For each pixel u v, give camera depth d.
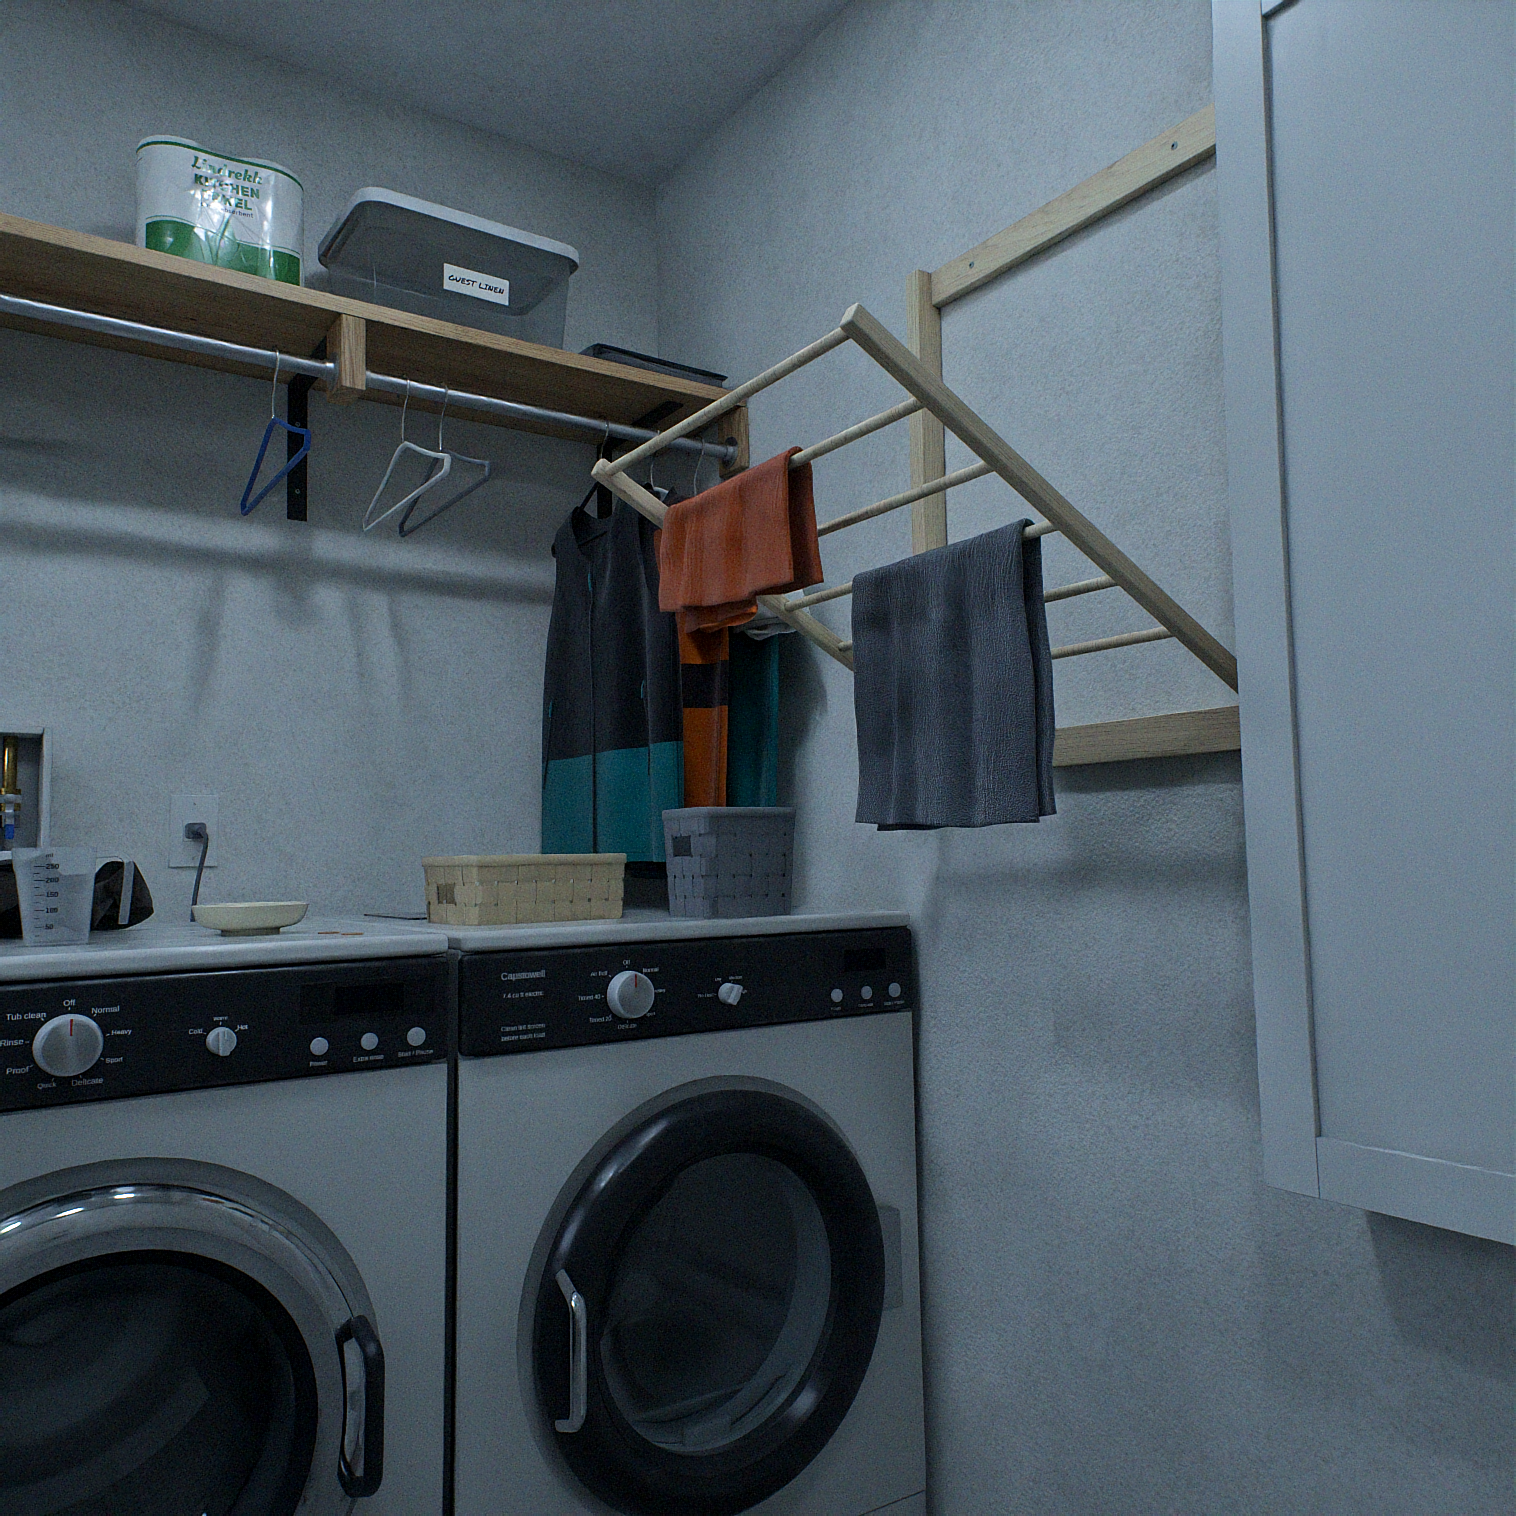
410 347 1.963
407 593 2.200
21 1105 1.180
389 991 1.376
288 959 1.323
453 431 2.272
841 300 2.025
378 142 2.236
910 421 1.803
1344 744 1.139
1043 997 1.617
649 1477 1.466
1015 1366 1.641
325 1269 1.286
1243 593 1.221
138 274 1.718
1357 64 1.154
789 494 1.330
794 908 1.944
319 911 2.074
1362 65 1.150
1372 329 1.131
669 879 1.740
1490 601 1.039
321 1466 1.267
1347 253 1.154
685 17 2.053
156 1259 1.211
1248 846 1.208
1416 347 1.098
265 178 1.879
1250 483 1.219
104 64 1.995
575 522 2.212
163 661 1.971
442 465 2.255
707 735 2.011
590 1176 1.488
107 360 1.961
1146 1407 1.470
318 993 1.334
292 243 1.903
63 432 1.919
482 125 2.339
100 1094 1.215
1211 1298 1.401
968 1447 1.709
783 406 2.153
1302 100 1.198
